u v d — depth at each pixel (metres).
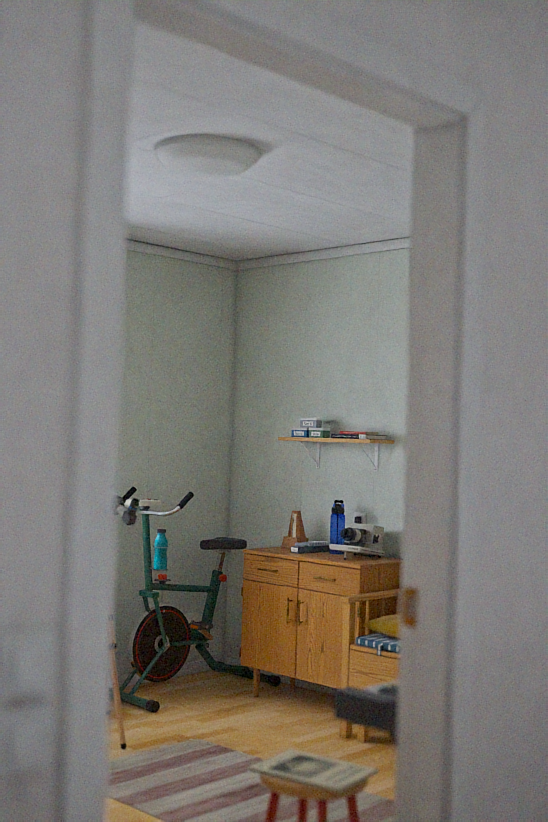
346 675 4.924
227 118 3.553
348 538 5.301
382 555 5.422
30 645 1.359
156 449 5.970
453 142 2.105
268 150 3.935
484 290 2.162
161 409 5.996
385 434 5.572
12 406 1.355
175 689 5.756
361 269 5.738
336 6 1.822
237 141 3.801
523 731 2.276
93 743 1.432
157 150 3.876
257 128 3.659
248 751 4.654
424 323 2.136
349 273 5.797
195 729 4.979
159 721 5.099
